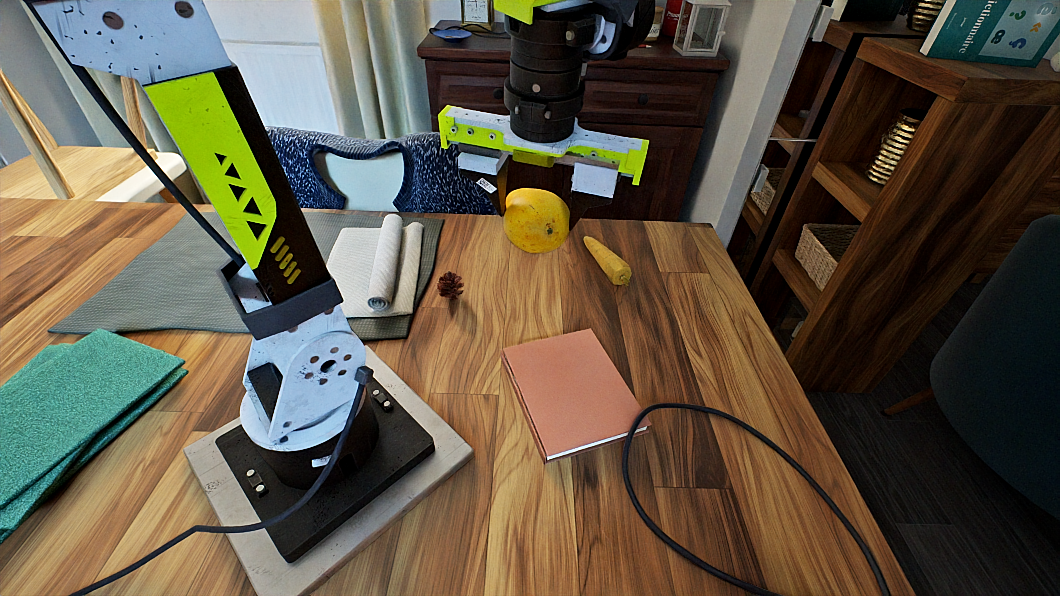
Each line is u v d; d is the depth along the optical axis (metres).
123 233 0.703
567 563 0.373
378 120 1.720
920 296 1.218
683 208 1.835
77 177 1.259
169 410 0.468
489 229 0.750
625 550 0.382
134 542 0.373
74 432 0.418
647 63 1.358
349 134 1.716
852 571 0.376
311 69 1.705
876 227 1.077
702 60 1.352
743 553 0.384
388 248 0.645
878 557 0.385
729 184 1.426
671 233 0.761
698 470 0.439
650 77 1.402
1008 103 0.893
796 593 0.362
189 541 0.375
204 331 0.554
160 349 0.530
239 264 0.320
